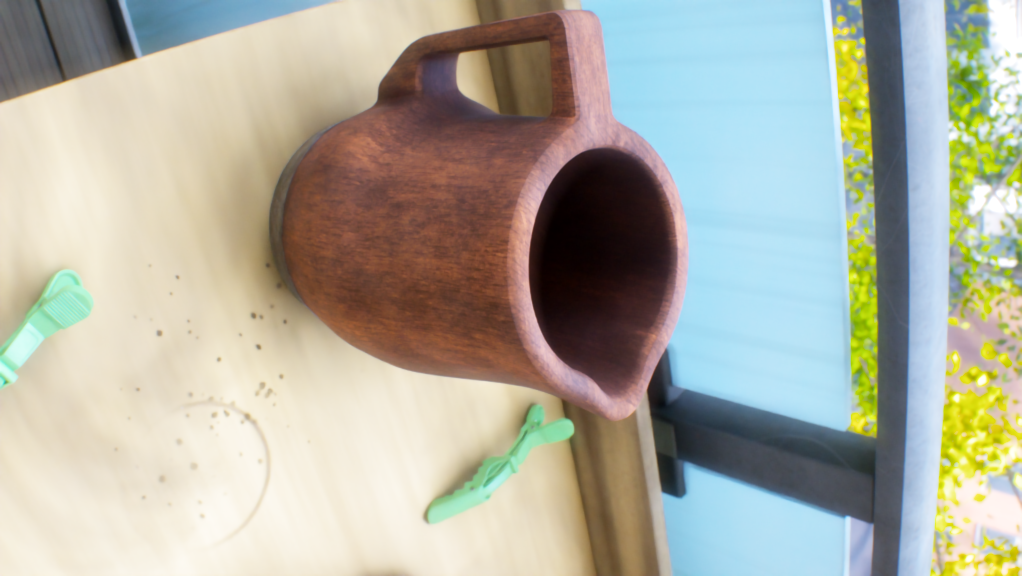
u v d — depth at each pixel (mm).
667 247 333
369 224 316
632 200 338
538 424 540
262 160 383
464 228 281
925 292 383
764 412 539
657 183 320
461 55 458
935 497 460
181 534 380
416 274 299
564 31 276
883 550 460
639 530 563
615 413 308
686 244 332
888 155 361
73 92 316
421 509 489
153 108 341
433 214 293
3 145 299
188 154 356
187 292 366
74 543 342
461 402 499
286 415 413
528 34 289
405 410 469
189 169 358
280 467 415
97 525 349
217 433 387
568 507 591
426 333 311
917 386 405
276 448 412
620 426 529
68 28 1045
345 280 327
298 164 371
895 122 352
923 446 421
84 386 337
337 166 332
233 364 388
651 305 334
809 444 495
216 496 391
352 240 321
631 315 339
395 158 320
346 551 453
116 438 351
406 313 312
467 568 525
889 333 400
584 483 588
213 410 384
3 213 304
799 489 500
